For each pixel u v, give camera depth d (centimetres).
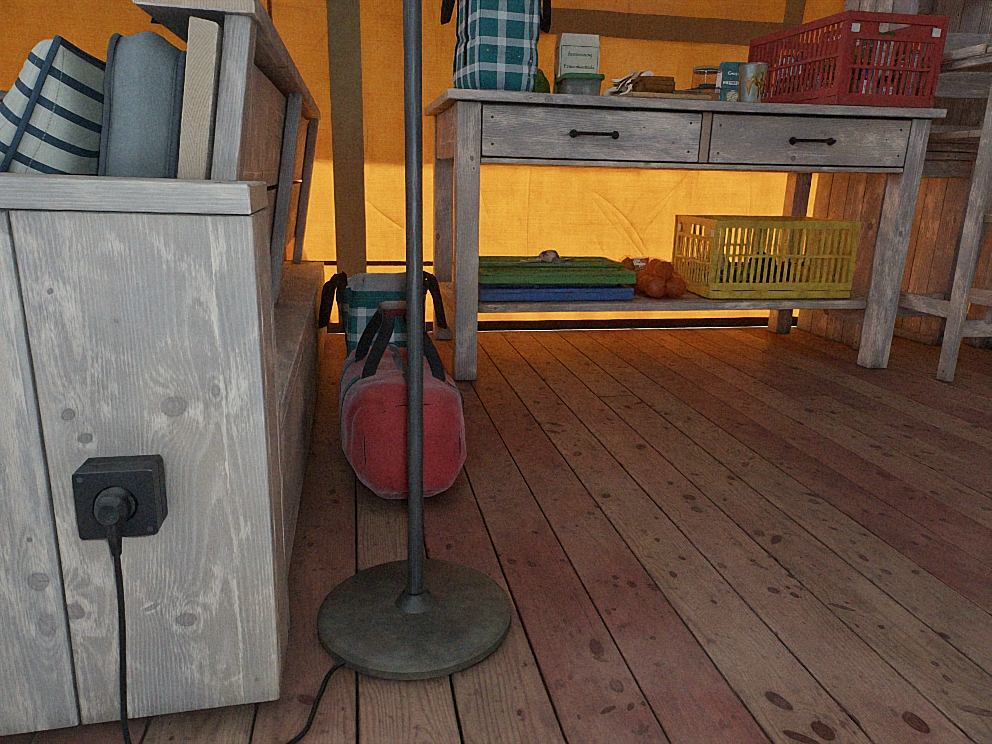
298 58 262.3
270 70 129.7
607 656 99.7
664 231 306.5
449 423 137.6
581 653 100.2
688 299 253.1
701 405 211.2
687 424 194.3
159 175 85.7
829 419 202.2
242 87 85.5
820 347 289.7
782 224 250.1
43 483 76.2
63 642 81.1
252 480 80.5
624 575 120.0
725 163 235.7
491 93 206.7
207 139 84.5
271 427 84.9
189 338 75.3
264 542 82.7
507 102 211.1
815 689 95.0
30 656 80.8
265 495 81.3
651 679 95.6
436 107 233.6
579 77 220.8
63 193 69.2
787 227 250.7
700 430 190.0
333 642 98.1
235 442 79.1
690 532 135.1
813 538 134.6
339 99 268.1
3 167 84.3
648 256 307.9
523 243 295.8
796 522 140.9
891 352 284.1
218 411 77.9
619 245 304.0
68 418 75.1
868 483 160.1
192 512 80.2
